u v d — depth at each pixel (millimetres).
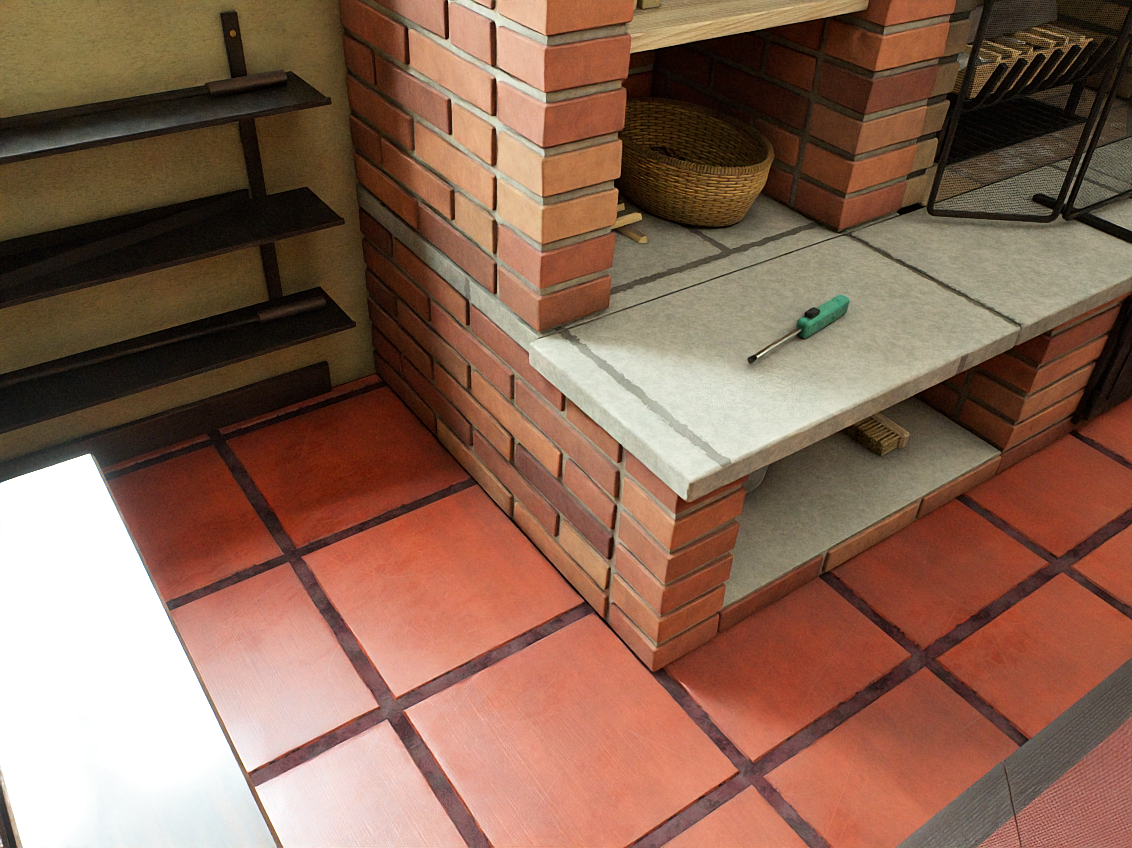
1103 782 1315
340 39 1601
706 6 1362
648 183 1648
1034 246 1663
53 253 1473
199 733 760
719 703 1399
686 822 1255
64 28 1364
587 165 1262
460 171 1407
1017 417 1736
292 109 1445
